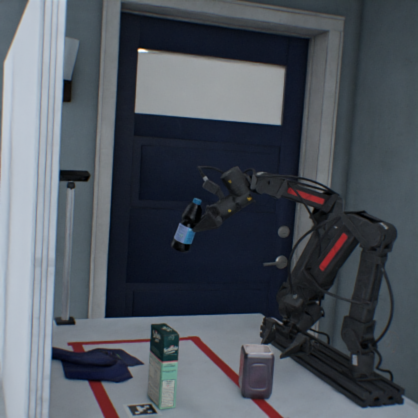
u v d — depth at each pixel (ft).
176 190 9.327
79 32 8.108
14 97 4.519
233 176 5.999
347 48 9.406
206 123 9.350
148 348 6.069
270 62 9.573
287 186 6.165
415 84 8.158
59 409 4.543
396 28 8.581
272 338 5.502
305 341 5.273
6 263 4.921
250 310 9.961
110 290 9.163
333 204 6.287
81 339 6.210
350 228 5.151
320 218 6.413
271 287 10.025
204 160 9.417
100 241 8.472
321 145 9.413
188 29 9.095
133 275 9.252
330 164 9.473
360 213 5.332
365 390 4.966
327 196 6.289
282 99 9.776
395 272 8.438
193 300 9.621
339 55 9.310
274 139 9.744
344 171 9.634
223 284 9.772
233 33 9.326
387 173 8.676
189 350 6.092
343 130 9.546
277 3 8.956
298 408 4.853
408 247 8.192
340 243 5.304
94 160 8.362
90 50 8.179
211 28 9.206
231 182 6.017
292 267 10.024
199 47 9.180
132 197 9.137
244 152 9.614
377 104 8.952
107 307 9.178
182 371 5.498
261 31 9.385
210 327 6.945
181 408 4.705
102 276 8.542
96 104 8.285
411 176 8.178
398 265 8.381
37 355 3.024
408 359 8.123
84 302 8.540
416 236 8.046
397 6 8.575
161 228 9.310
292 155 9.876
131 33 8.832
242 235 9.754
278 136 9.760
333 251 5.355
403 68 8.408
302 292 5.544
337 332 9.785
